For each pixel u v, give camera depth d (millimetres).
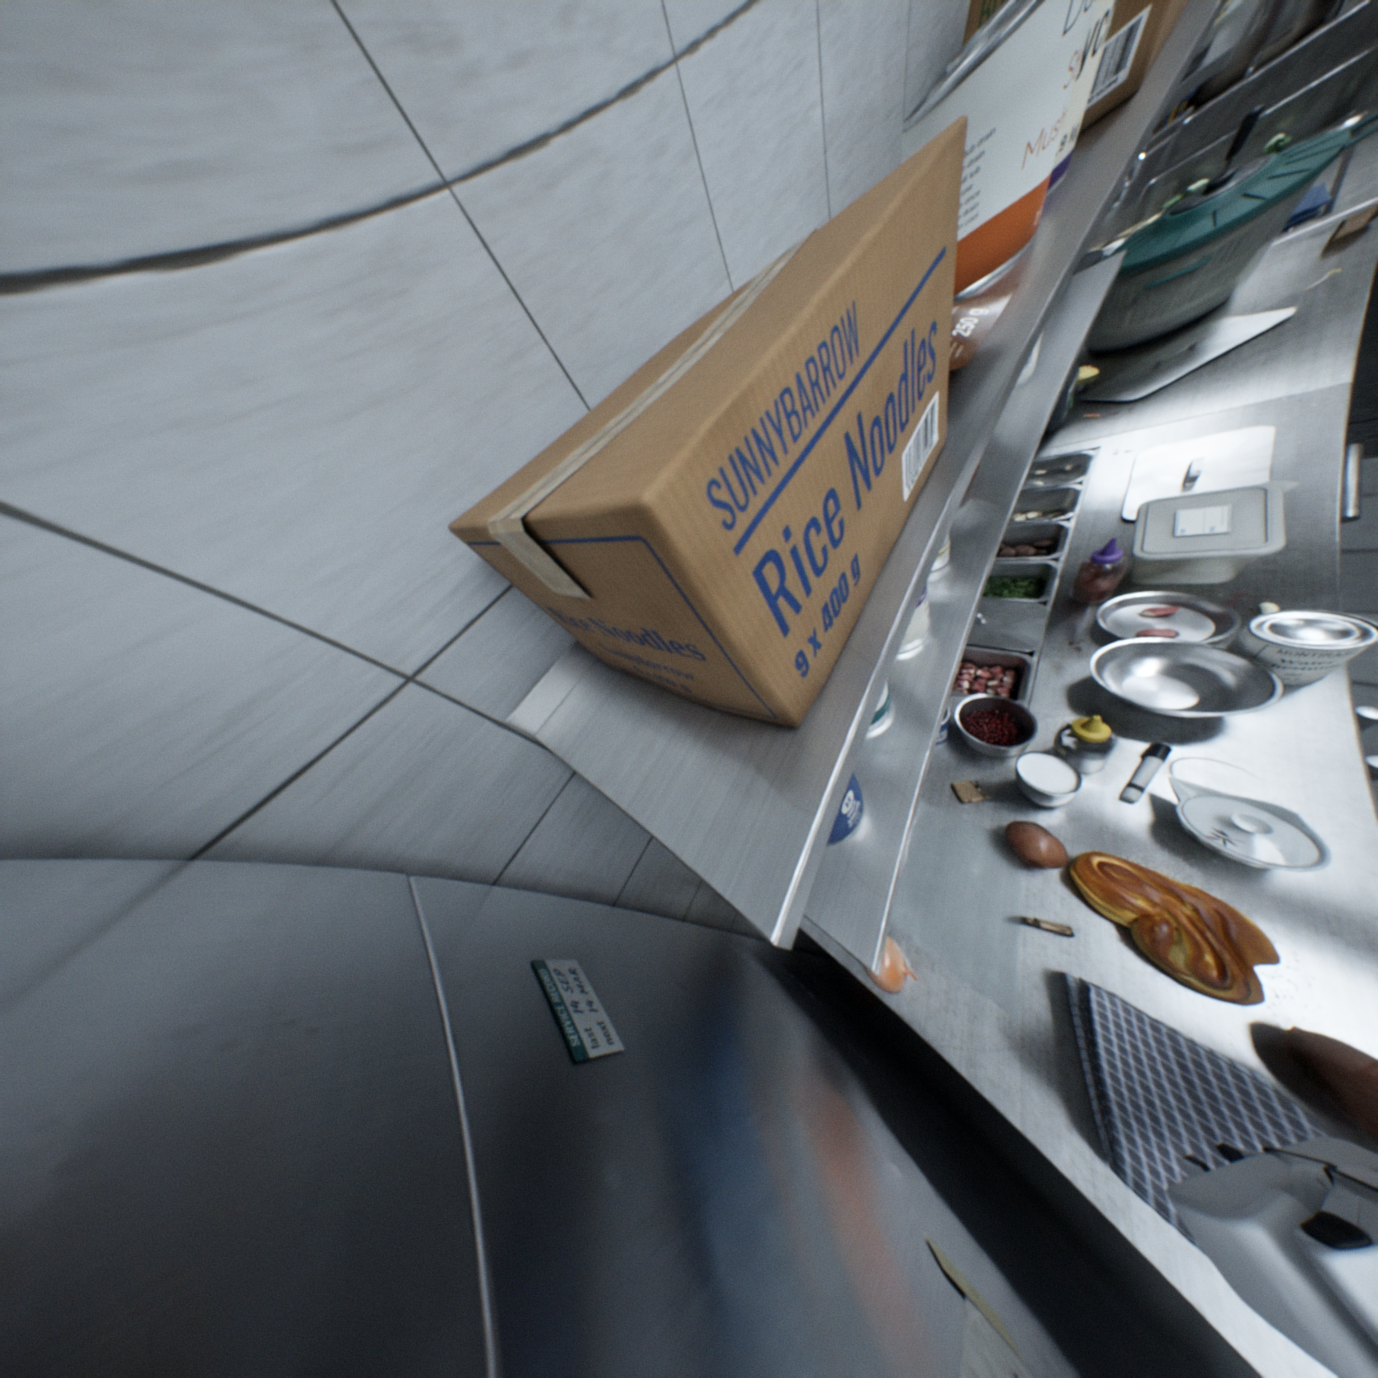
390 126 268
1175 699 806
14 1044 154
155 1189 139
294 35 246
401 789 311
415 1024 205
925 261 247
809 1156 323
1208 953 608
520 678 363
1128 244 1479
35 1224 130
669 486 120
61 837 227
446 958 249
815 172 577
